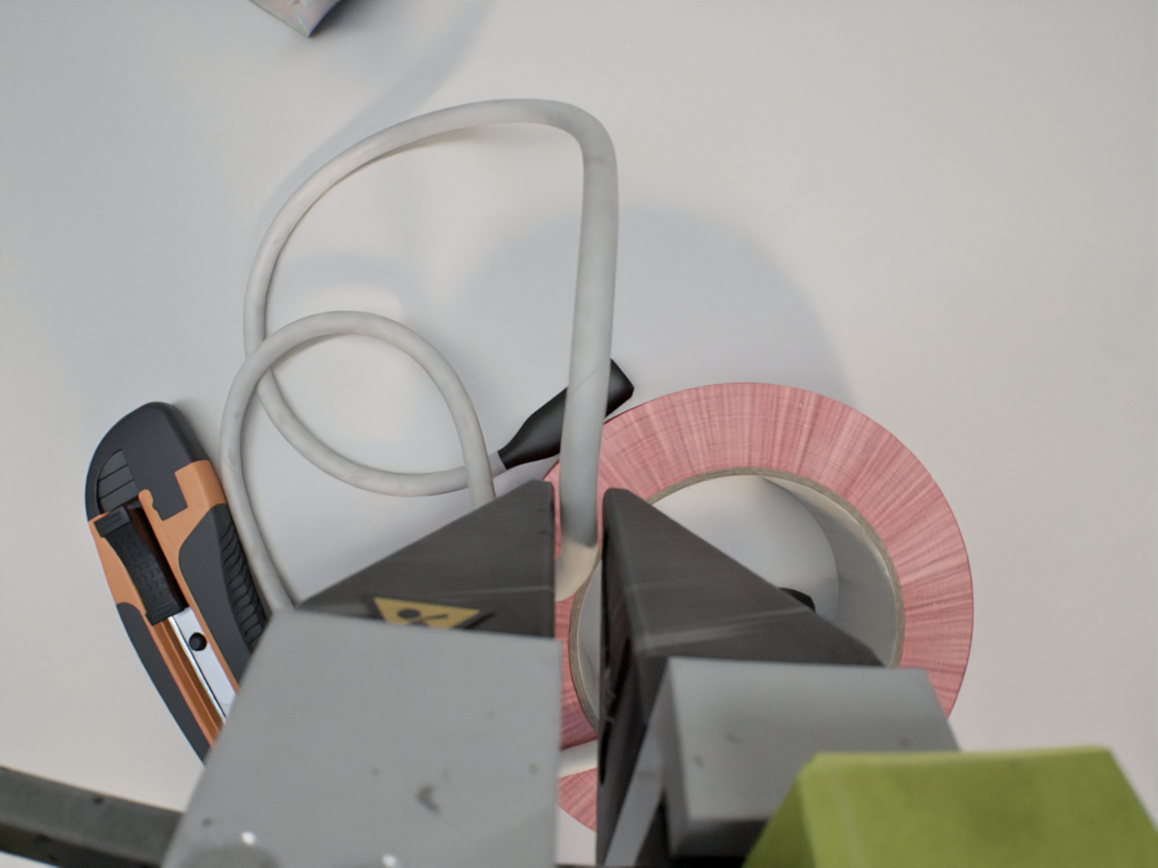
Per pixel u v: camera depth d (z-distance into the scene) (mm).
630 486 157
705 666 54
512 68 193
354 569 195
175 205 192
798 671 54
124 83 191
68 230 191
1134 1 195
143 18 190
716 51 194
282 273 193
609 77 193
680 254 194
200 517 179
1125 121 196
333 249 193
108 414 193
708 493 196
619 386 184
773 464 158
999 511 197
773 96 194
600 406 102
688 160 194
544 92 193
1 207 191
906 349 196
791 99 194
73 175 191
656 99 194
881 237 195
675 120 194
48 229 191
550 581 81
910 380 196
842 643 72
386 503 194
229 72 191
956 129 195
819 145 195
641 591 80
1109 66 195
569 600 157
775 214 195
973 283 196
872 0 194
